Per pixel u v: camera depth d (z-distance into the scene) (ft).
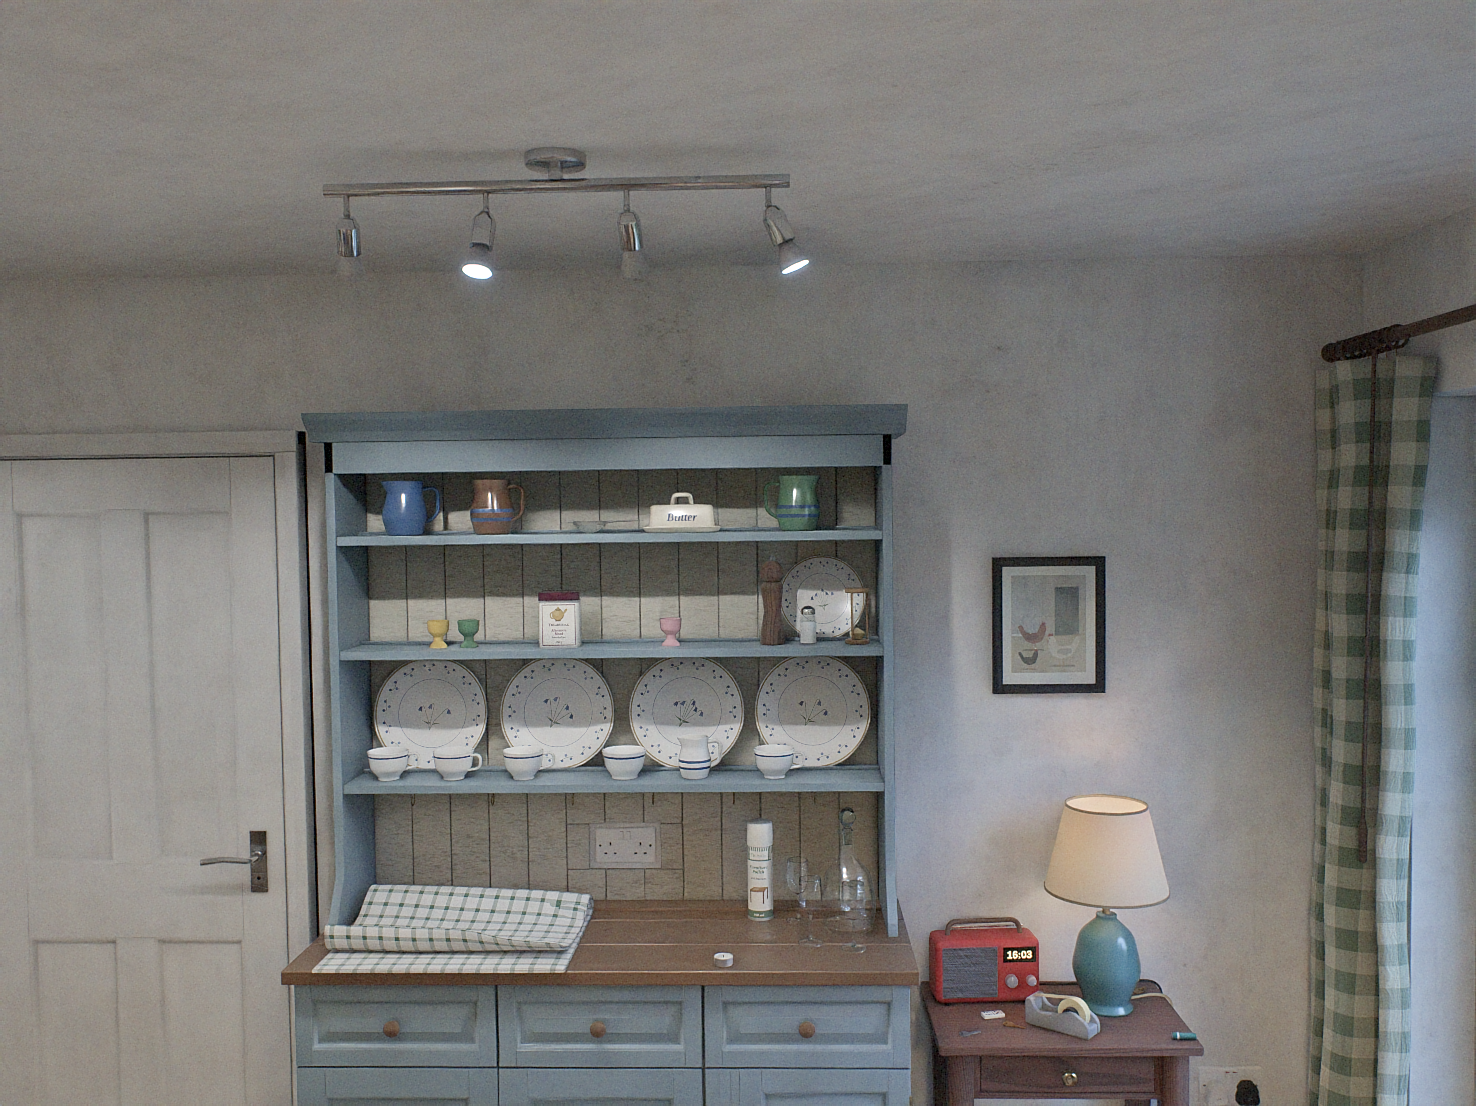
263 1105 9.983
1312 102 5.911
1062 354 9.656
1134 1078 8.763
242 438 9.708
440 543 9.152
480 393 9.826
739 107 5.875
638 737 9.695
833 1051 8.427
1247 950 9.801
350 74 5.365
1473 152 6.801
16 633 9.890
